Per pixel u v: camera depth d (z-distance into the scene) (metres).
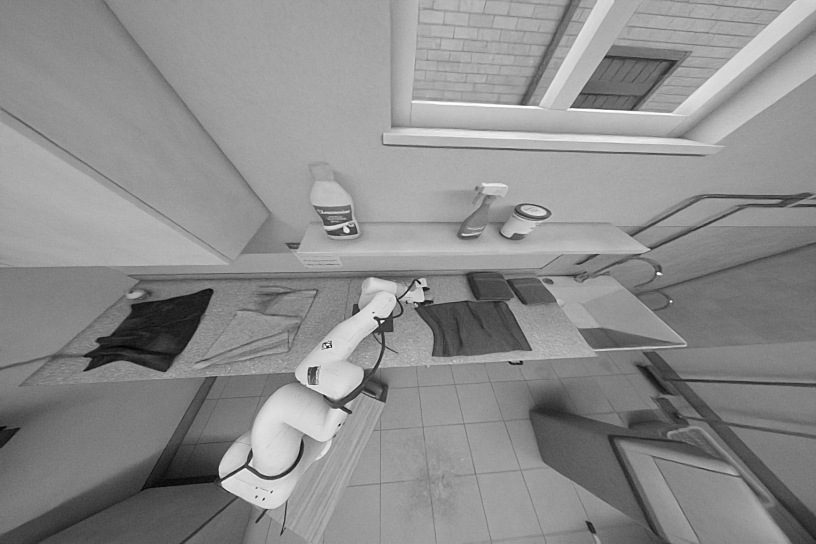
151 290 0.964
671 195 0.651
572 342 0.865
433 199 0.618
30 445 0.689
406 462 1.155
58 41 0.228
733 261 1.153
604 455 0.855
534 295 0.998
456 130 0.482
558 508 1.056
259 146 0.449
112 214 0.307
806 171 0.587
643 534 1.007
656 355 1.601
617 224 0.781
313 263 0.944
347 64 0.335
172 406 1.136
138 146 0.299
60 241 0.359
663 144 0.475
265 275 1.017
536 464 1.173
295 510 0.561
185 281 1.011
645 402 1.428
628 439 0.814
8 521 0.646
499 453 1.200
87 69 0.250
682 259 1.095
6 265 0.422
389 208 0.644
